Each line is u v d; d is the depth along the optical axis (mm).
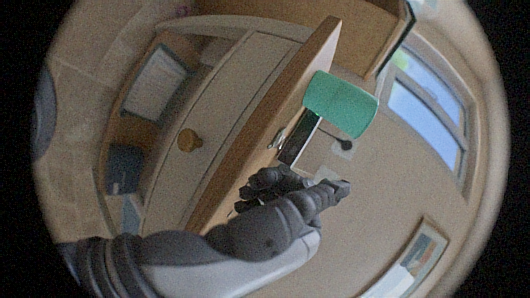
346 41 348
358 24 260
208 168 166
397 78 543
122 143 400
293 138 249
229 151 132
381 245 329
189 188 164
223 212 154
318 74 169
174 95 557
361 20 241
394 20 168
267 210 62
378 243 335
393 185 370
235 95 174
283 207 64
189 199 161
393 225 336
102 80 278
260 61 177
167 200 169
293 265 52
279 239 51
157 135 582
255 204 125
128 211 607
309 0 272
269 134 143
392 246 312
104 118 363
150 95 443
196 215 127
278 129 165
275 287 373
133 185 455
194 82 626
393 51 286
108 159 324
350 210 393
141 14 266
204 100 187
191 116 187
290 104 150
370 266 315
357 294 282
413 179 350
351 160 424
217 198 126
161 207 170
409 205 333
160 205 171
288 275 379
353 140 425
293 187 110
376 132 420
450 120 378
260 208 65
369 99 147
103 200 297
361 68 411
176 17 430
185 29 296
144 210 181
